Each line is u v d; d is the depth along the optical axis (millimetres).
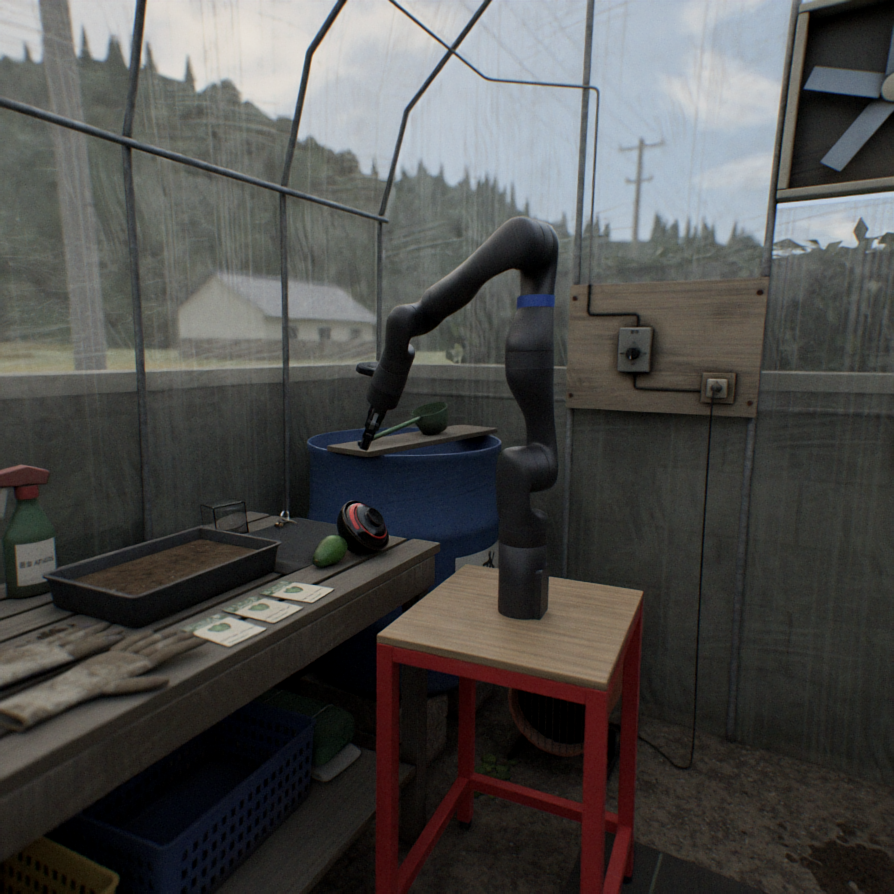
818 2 1717
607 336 2080
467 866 1585
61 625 1133
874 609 1945
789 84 1764
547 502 2362
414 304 1455
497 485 1318
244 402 2049
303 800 1483
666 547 2189
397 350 1465
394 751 1270
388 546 1558
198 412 1901
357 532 1449
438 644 1199
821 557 1988
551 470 1288
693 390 1977
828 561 1981
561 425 2303
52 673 976
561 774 1909
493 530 1979
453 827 1704
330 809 1467
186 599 1188
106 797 1387
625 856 1440
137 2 1460
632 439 2196
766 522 2042
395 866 1312
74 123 1414
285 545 1554
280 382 2166
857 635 1973
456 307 1373
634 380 2052
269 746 1546
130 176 1550
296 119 1914
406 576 1461
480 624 1285
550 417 1289
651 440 2168
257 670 1078
